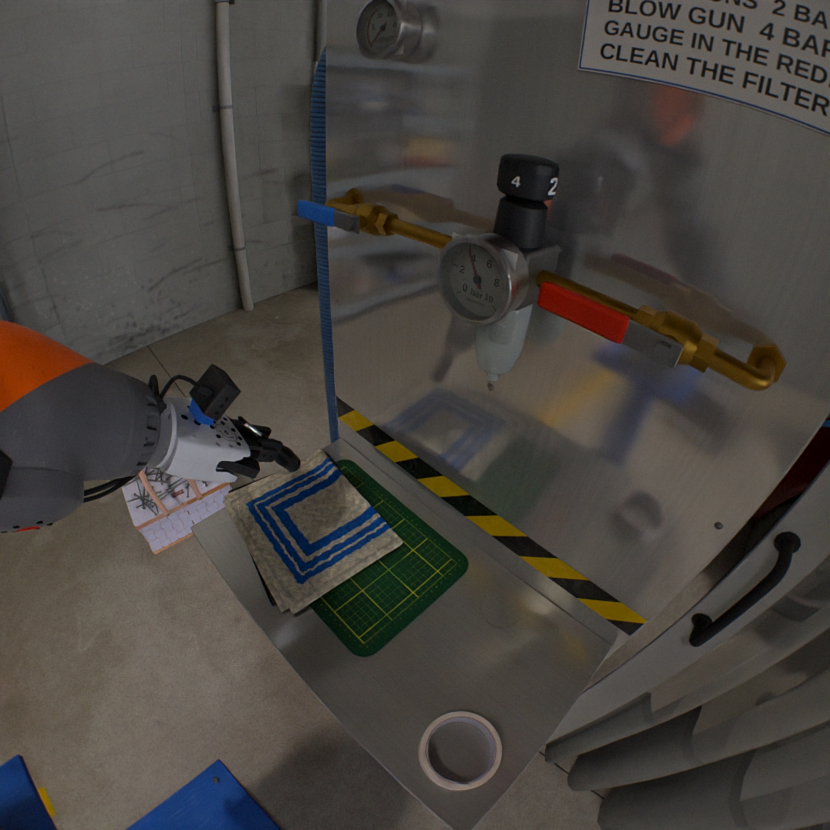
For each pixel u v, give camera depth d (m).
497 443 0.510
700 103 0.208
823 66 0.136
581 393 0.395
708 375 0.296
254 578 0.568
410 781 0.380
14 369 0.226
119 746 0.940
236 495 0.660
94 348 2.399
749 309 0.251
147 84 1.790
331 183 0.508
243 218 2.776
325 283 0.702
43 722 0.917
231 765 0.979
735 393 0.284
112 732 0.969
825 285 0.202
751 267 0.237
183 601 1.386
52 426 0.246
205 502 1.588
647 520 0.396
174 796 0.858
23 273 1.819
